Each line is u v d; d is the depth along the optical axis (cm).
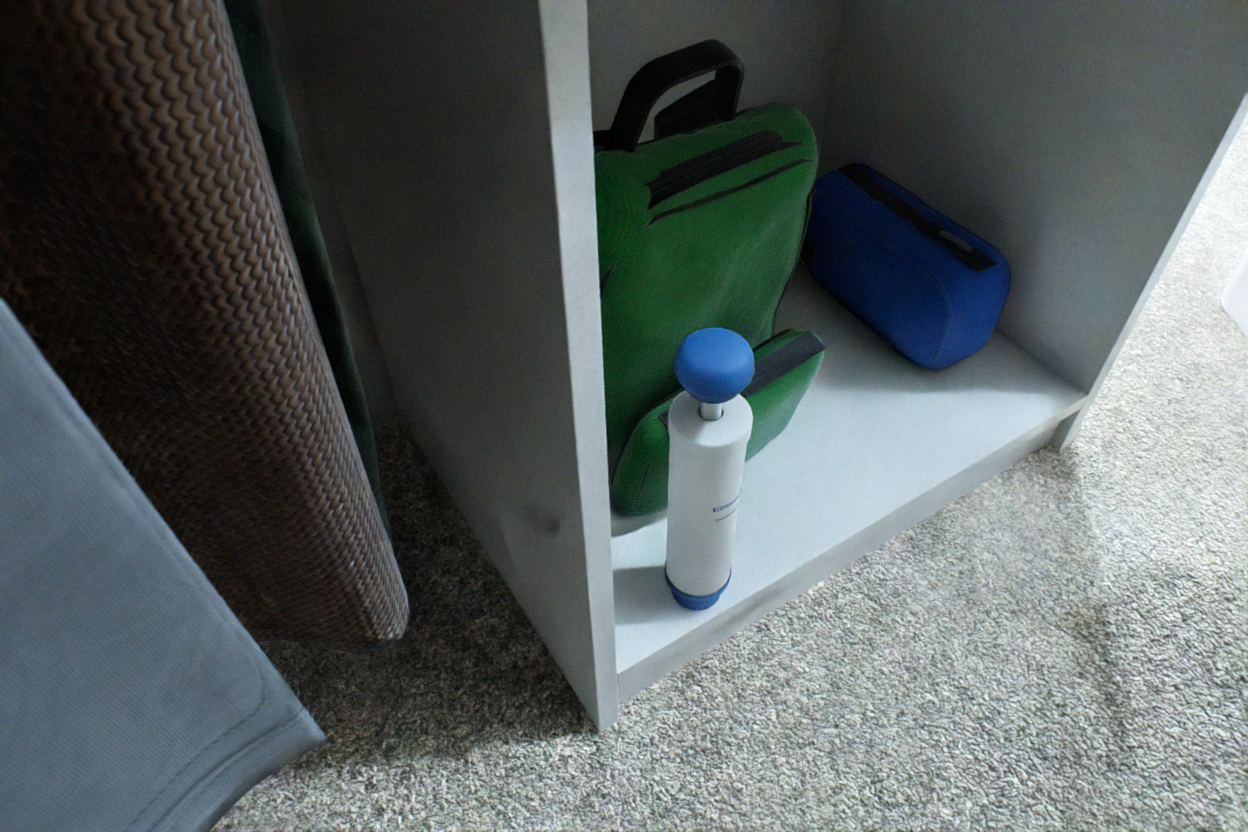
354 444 41.4
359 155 61.4
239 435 35.6
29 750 27.3
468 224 46.4
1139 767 69.5
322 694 74.5
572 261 37.8
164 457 38.7
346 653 77.0
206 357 32.3
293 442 36.1
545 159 34.5
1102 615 78.2
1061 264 81.2
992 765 69.8
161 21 24.6
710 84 64.7
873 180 88.0
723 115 62.3
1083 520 84.8
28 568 23.9
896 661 75.7
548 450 51.0
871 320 87.4
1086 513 85.4
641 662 67.7
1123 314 77.8
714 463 56.1
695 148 59.5
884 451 80.4
